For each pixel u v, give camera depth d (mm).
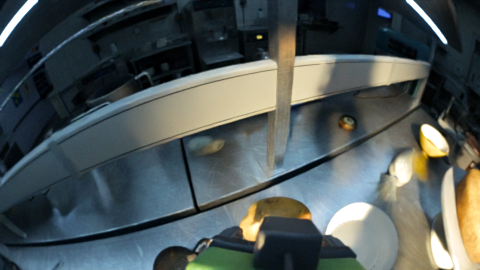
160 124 211
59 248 210
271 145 337
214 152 440
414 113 535
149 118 199
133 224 300
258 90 237
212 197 348
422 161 351
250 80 222
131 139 205
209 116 235
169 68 2210
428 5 90
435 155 314
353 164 380
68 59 1589
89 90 1619
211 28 1798
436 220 206
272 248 69
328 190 338
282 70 226
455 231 106
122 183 378
